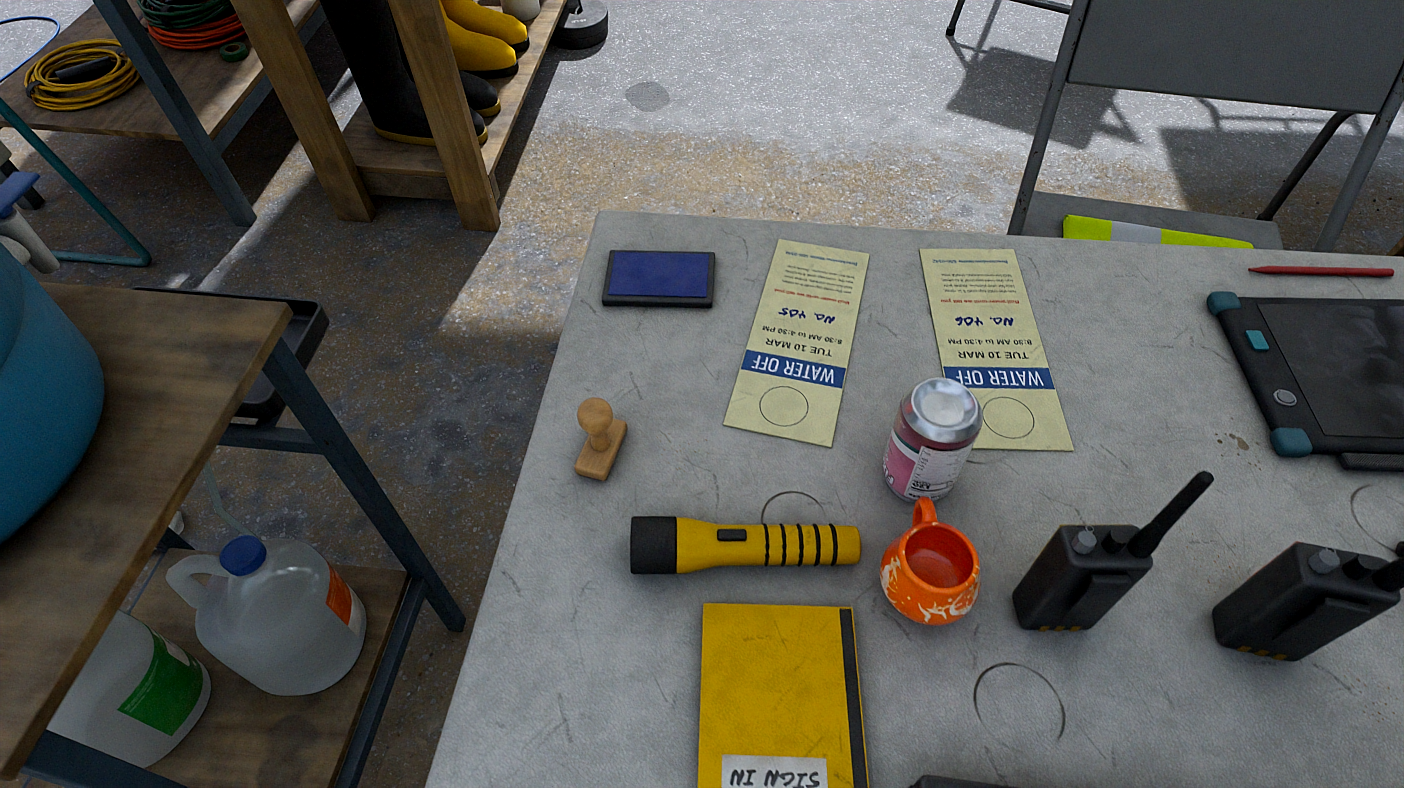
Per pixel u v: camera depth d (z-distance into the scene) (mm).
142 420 715
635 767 589
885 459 707
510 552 695
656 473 741
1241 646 624
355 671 1135
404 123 1987
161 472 681
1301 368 781
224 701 1115
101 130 1936
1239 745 593
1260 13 1135
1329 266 883
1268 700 611
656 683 625
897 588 621
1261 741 594
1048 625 632
